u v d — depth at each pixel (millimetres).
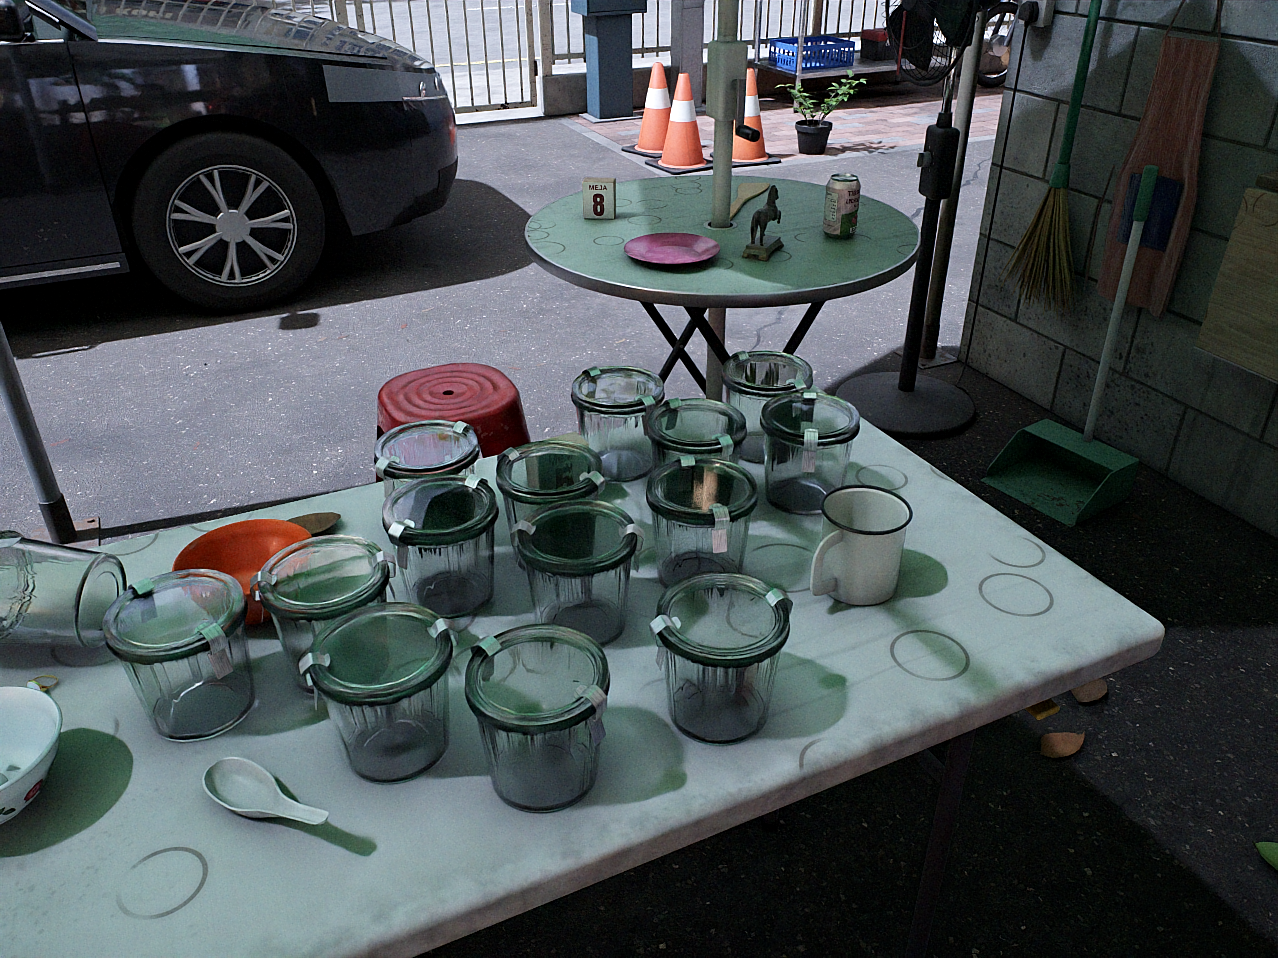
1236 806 1717
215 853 753
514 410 2050
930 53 2475
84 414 2990
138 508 2546
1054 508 2512
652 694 896
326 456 2768
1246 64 2212
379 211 3770
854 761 845
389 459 1030
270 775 798
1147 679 1987
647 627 975
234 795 797
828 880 1596
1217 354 2307
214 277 3571
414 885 728
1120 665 966
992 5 2431
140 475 2684
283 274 3654
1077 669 935
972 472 2673
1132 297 2556
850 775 852
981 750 1830
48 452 2794
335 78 3458
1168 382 2570
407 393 2084
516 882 734
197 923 703
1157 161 2398
